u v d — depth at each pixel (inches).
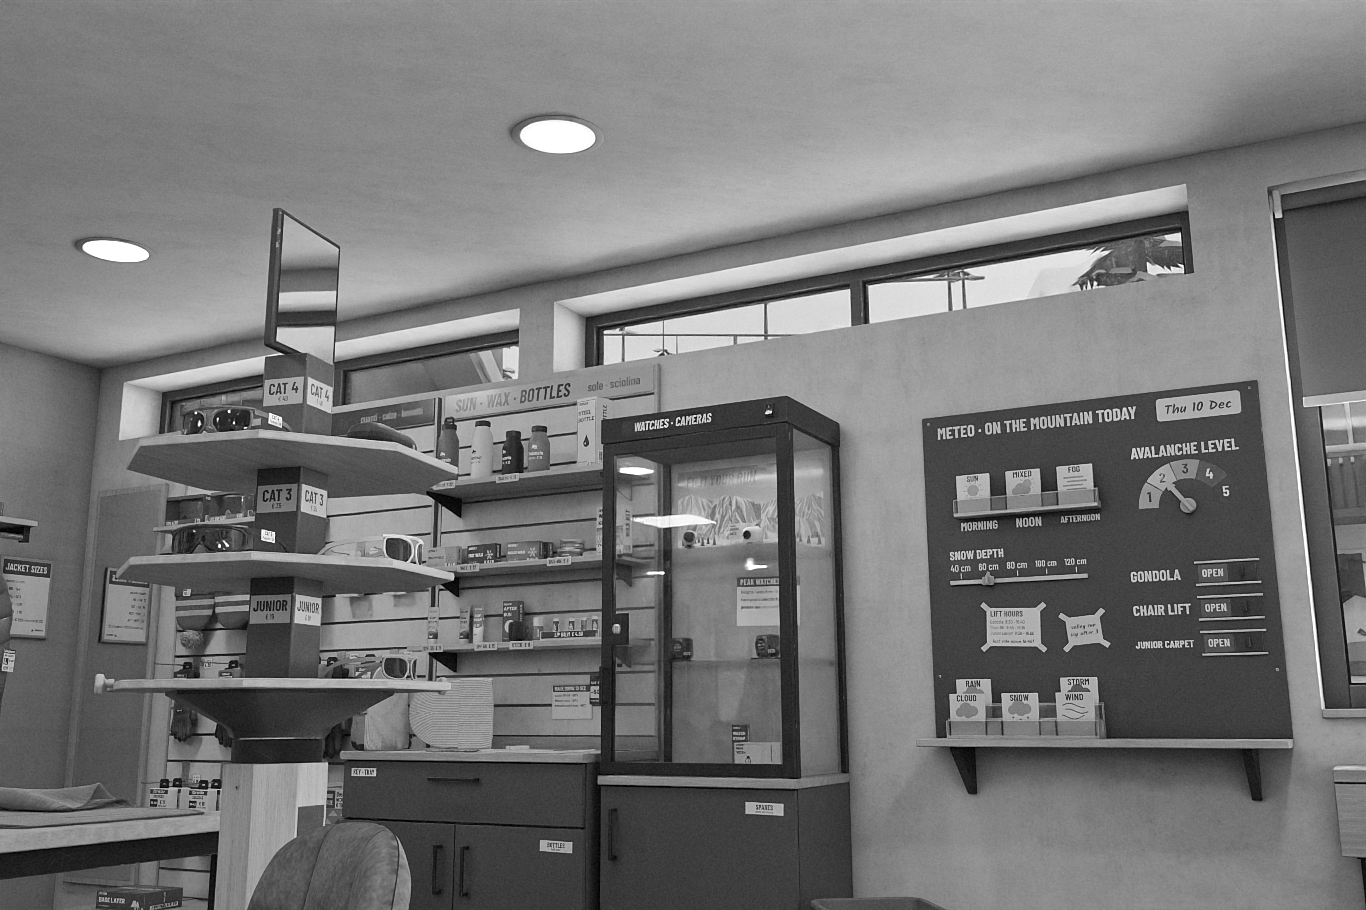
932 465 146.45
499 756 146.64
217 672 194.47
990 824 136.73
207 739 192.97
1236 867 124.87
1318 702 124.02
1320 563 133.14
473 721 160.78
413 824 151.20
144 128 131.48
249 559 72.06
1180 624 130.79
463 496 175.90
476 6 109.25
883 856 141.61
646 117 129.68
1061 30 113.58
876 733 144.47
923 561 145.42
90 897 200.00
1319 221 134.41
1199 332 135.46
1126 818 130.41
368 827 63.87
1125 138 134.98
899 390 150.51
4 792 98.34
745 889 131.65
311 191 147.45
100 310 189.95
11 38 113.95
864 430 151.73
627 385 167.81
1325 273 133.14
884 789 142.90
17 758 200.89
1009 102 126.91
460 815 148.24
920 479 147.33
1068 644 135.65
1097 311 141.03
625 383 168.02
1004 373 144.81
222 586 86.26
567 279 176.84
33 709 204.12
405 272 174.46
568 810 141.49
